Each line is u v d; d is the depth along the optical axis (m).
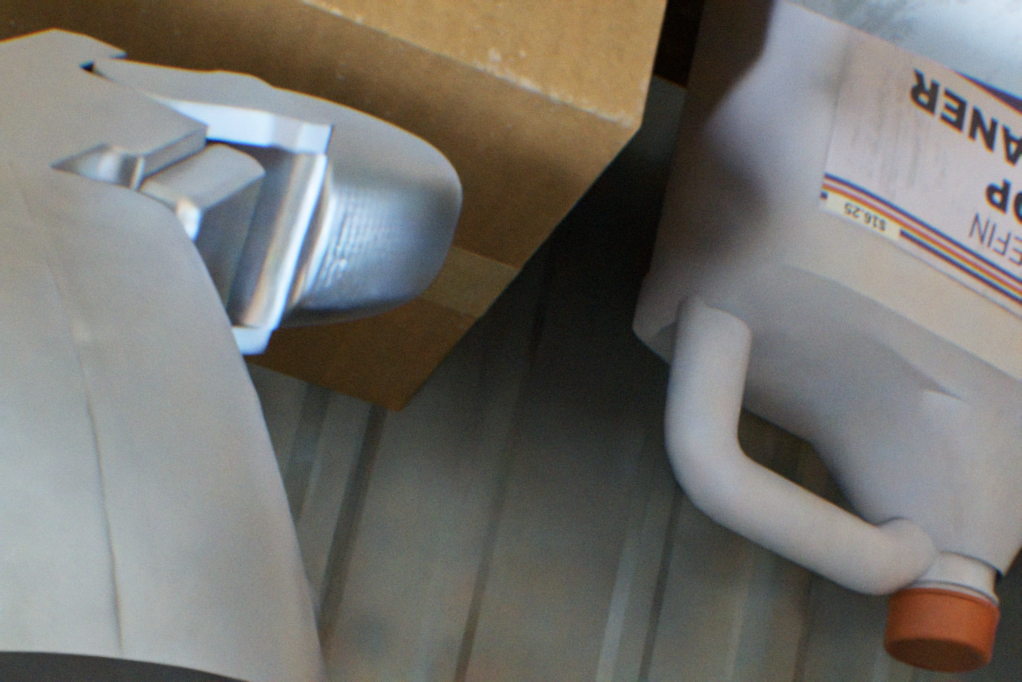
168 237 0.154
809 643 1.088
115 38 0.628
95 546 0.121
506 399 1.036
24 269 0.138
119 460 0.126
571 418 1.054
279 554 0.132
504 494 1.030
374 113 0.639
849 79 0.783
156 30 0.619
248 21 0.604
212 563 0.126
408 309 0.768
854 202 0.773
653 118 1.107
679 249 0.809
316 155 0.213
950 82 0.808
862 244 0.771
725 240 0.778
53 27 0.629
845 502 1.113
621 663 1.035
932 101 0.801
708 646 1.062
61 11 0.619
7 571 0.117
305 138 0.211
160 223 0.155
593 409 1.060
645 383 1.075
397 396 0.849
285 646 0.127
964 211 0.803
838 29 0.788
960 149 0.807
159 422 0.131
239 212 0.194
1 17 0.629
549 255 1.062
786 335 0.789
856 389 0.817
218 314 0.148
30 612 0.117
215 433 0.134
